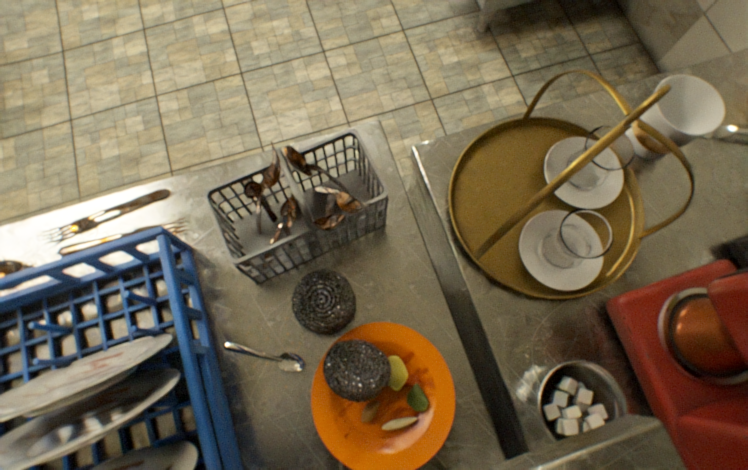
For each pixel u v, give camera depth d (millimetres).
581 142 653
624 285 607
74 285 627
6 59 1791
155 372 587
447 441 586
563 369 552
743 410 468
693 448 491
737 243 598
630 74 1765
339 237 622
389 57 1789
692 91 610
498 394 621
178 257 660
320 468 577
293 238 540
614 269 610
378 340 590
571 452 213
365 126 726
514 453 629
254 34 1823
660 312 546
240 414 596
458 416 595
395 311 636
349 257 660
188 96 1737
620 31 1828
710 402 515
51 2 1878
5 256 661
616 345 583
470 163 660
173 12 1859
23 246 666
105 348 610
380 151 712
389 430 567
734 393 518
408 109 1719
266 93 1740
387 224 675
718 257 618
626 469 208
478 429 590
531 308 598
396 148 1669
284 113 1714
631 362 559
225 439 547
